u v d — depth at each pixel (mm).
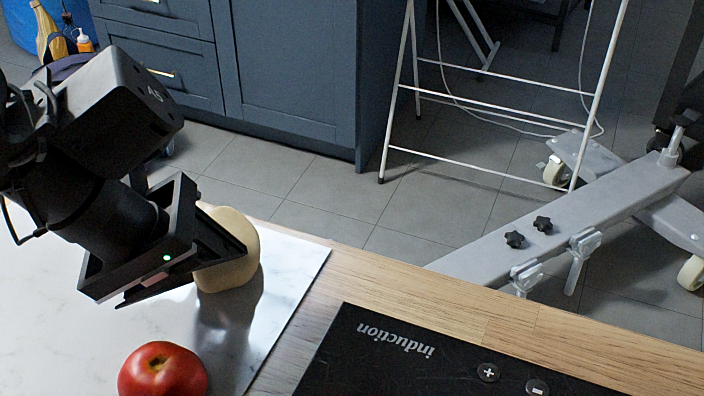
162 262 505
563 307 1774
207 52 2084
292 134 2256
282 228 688
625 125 2387
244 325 592
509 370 557
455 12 2564
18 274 635
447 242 1951
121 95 426
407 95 2481
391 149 2277
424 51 2768
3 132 411
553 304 1781
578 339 587
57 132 428
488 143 2304
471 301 618
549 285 1830
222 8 1957
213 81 2150
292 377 557
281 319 597
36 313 601
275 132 2281
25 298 614
